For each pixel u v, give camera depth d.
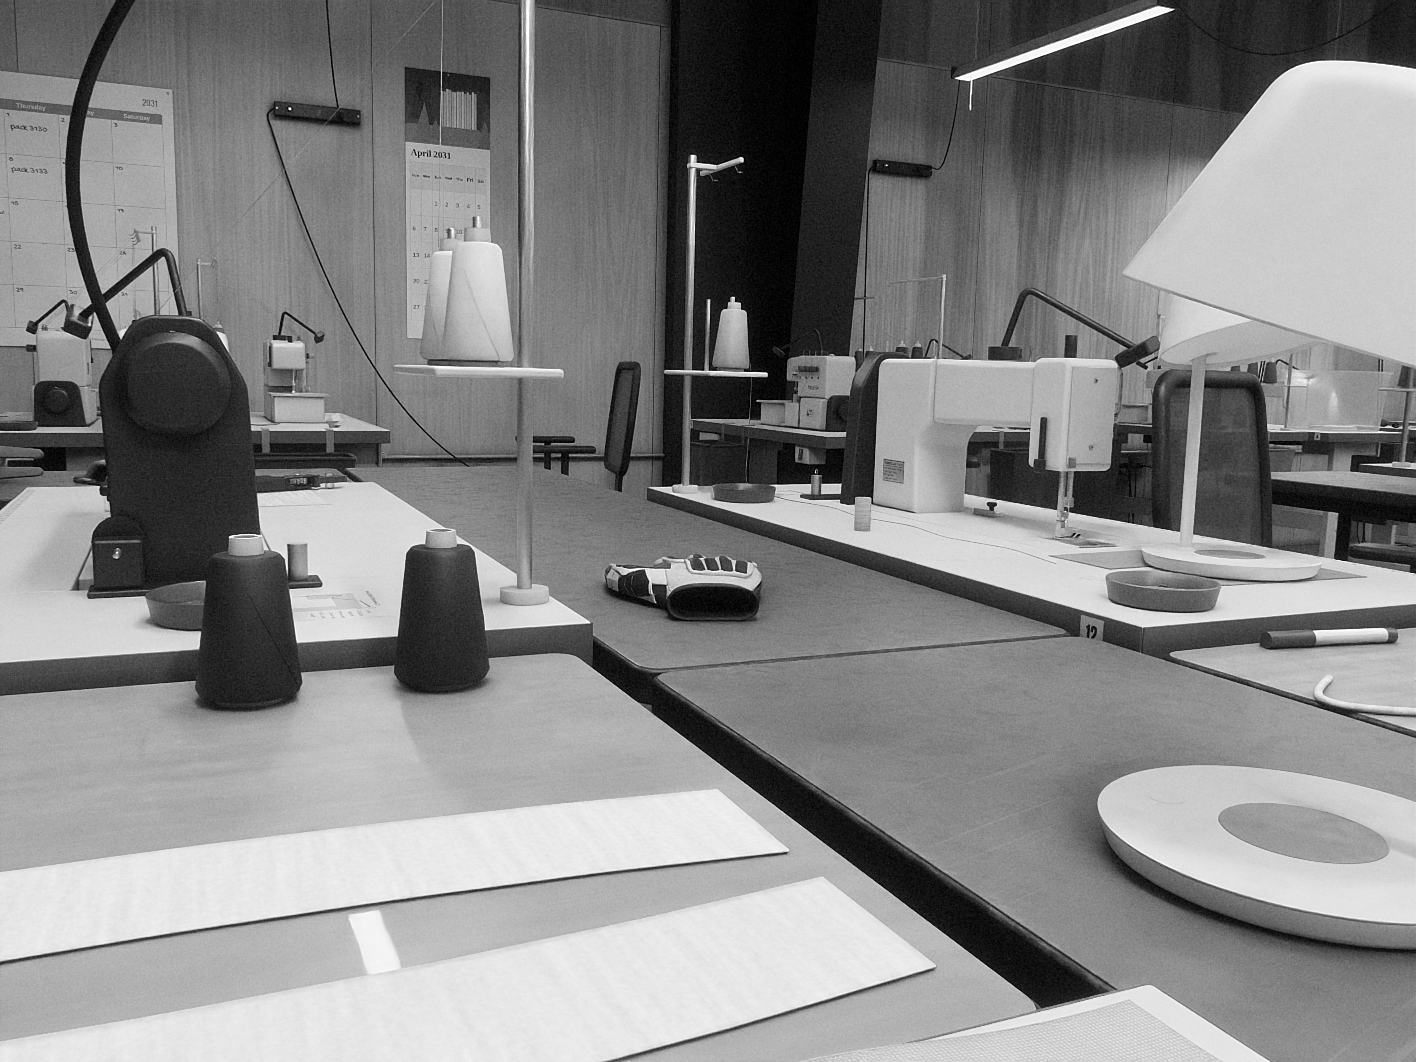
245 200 4.553
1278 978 0.465
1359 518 6.174
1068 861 0.572
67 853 0.551
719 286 5.302
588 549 1.504
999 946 0.514
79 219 1.021
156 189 4.416
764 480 5.062
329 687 0.841
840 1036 0.416
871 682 0.893
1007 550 1.453
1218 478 2.112
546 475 2.493
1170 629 1.040
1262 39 6.541
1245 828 0.574
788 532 1.621
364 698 0.816
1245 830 0.572
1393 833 0.575
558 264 5.089
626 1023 0.416
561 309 5.121
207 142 4.472
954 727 0.785
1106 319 6.358
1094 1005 0.403
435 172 4.825
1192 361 1.376
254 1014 0.416
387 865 0.542
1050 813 0.634
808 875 0.548
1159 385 1.957
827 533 1.563
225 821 0.594
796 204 5.339
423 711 0.789
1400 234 0.455
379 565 1.230
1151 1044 0.378
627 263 5.215
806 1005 0.433
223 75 4.464
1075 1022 0.389
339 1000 0.426
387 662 0.920
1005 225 6.008
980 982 0.456
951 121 5.795
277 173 4.586
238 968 0.451
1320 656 1.018
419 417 4.935
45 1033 0.405
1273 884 0.512
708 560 1.199
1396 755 0.750
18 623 0.925
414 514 1.646
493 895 0.519
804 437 4.054
